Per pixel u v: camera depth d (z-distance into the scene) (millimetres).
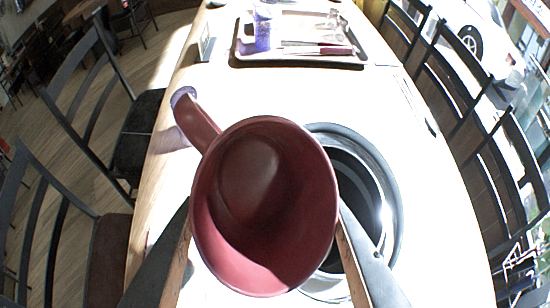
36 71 1399
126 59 1886
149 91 877
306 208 144
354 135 429
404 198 337
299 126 96
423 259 274
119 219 544
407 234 299
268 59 512
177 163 363
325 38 624
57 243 359
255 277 108
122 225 534
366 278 70
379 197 365
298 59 517
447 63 761
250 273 111
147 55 1895
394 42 1638
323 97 472
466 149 919
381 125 435
